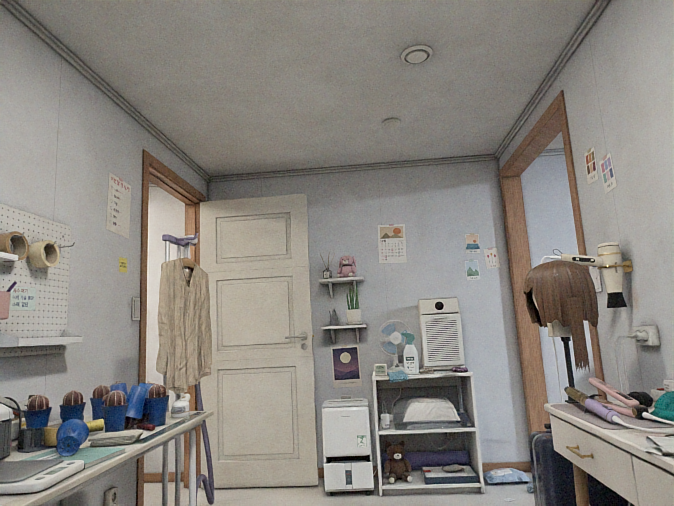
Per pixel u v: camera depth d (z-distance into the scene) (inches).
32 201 70.02
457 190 139.50
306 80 93.16
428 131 120.65
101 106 90.07
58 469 39.48
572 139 88.89
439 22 77.48
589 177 82.96
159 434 56.08
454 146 131.73
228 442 125.97
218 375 129.34
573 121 87.96
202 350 90.66
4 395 62.49
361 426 115.58
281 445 124.66
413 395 131.18
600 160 78.73
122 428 56.21
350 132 118.75
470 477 112.03
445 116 112.50
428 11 74.63
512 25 79.27
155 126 109.73
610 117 74.63
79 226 80.88
